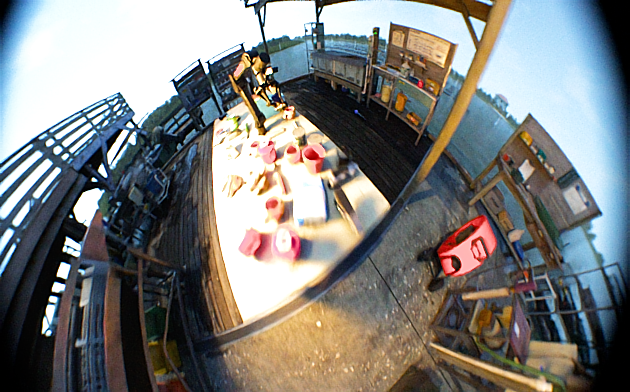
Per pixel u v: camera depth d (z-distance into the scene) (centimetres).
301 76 398.4
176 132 439.9
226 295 108.8
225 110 290.4
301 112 263.1
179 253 134.3
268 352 78.5
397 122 224.0
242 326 92.1
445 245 89.4
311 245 49.6
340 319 91.7
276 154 74.4
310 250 48.7
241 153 82.9
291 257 39.9
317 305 101.6
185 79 189.7
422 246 107.4
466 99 32.0
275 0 178.9
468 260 43.1
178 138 333.1
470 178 122.3
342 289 106.2
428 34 82.4
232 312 99.3
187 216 167.9
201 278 117.4
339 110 254.2
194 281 114.6
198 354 65.3
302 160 71.8
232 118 93.8
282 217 56.8
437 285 69.2
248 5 160.6
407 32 111.4
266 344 83.1
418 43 107.6
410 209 132.6
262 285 43.3
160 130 257.0
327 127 226.8
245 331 90.0
